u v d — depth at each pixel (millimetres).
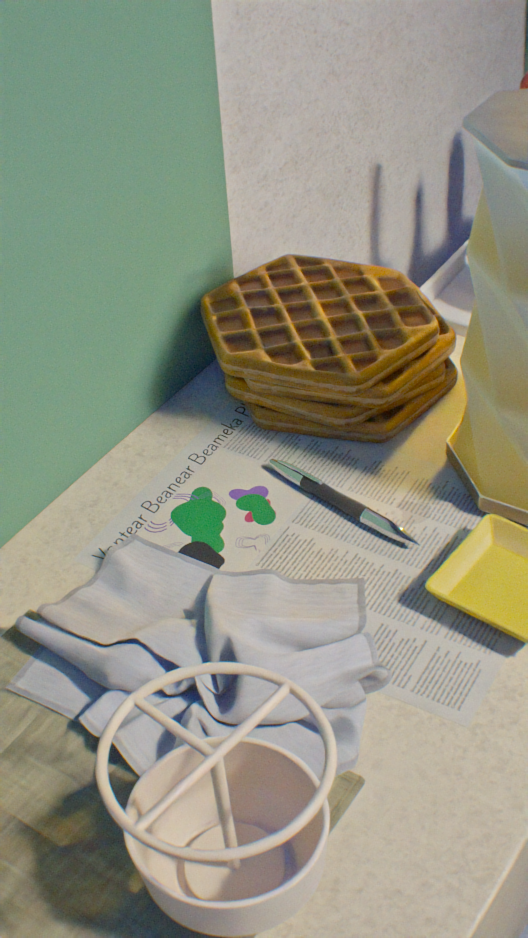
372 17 948
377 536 701
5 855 520
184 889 494
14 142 591
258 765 511
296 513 724
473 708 583
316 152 944
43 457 719
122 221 707
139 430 810
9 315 641
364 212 1072
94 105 639
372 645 615
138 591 669
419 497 729
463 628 632
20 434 689
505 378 646
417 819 527
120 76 649
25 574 692
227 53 773
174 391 837
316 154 946
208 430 804
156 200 732
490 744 562
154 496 747
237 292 823
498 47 1255
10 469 692
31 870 512
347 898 493
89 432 757
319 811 477
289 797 513
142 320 767
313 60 884
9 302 637
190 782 419
